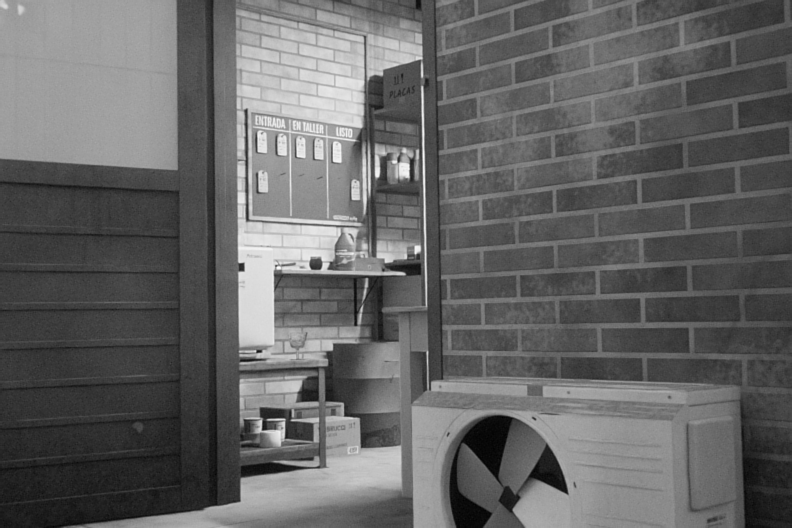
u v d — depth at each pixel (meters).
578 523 2.413
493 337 3.064
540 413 2.500
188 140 4.096
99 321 3.886
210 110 4.215
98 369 3.874
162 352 4.008
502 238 3.049
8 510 3.667
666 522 2.248
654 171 2.687
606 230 2.789
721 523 2.355
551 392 2.551
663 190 2.667
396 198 6.724
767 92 2.472
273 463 5.362
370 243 6.527
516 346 3.001
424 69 3.286
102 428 3.870
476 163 3.129
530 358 2.963
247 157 5.953
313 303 6.228
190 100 4.110
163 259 4.030
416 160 6.518
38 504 3.722
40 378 3.762
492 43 3.095
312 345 6.207
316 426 5.470
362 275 6.127
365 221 6.509
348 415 5.987
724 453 2.338
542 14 2.963
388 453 5.684
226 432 4.172
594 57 2.831
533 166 2.972
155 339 3.991
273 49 6.128
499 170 3.063
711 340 2.560
